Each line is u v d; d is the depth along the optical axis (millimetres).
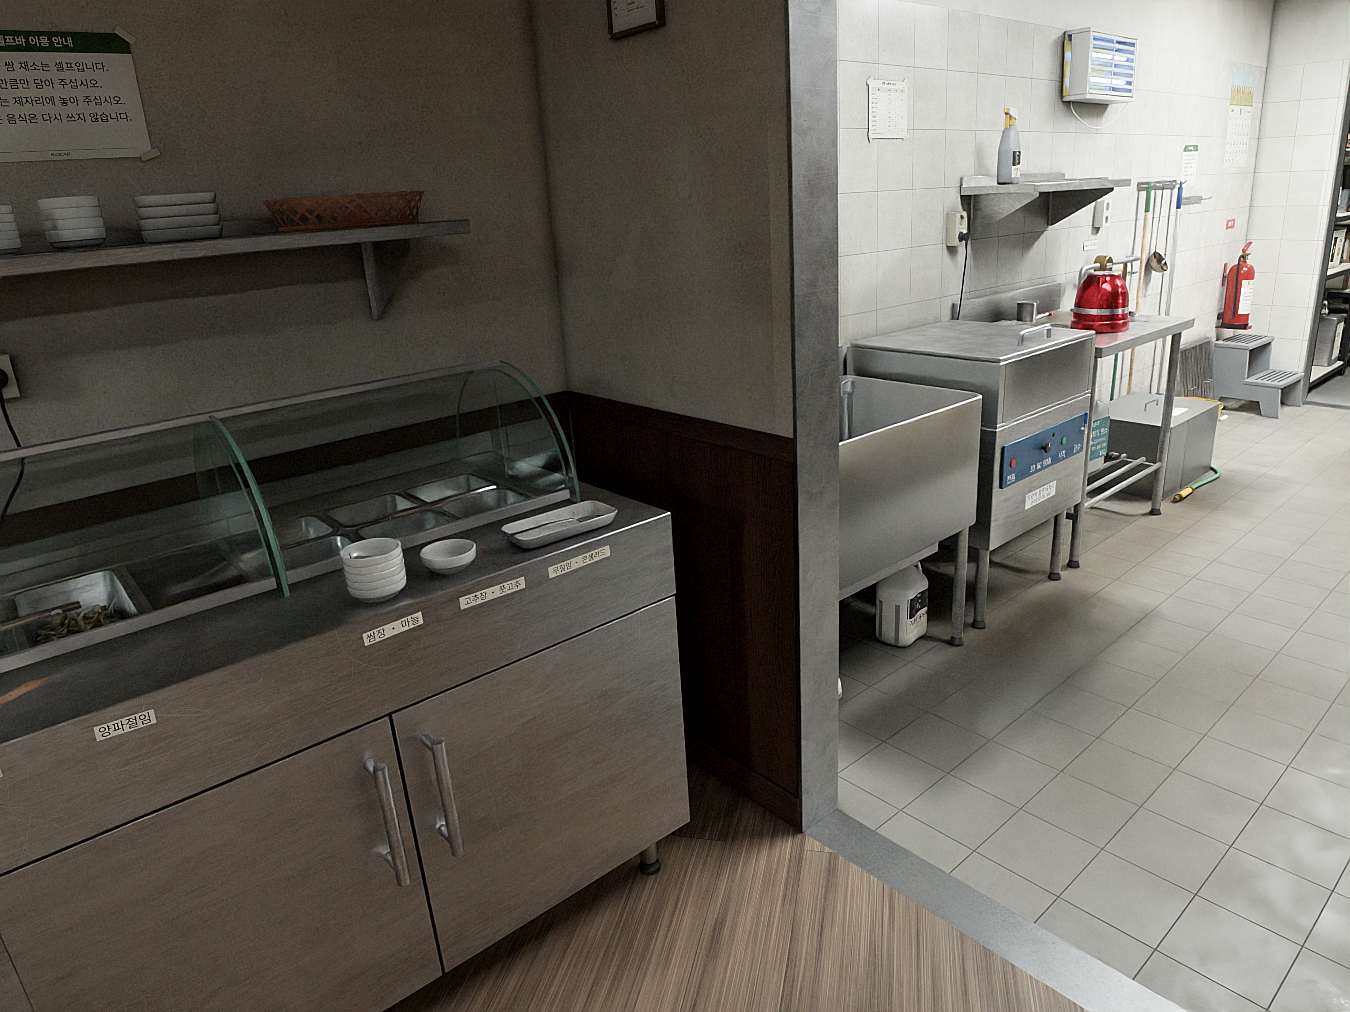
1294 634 2745
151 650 1238
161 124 1591
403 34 1842
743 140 1632
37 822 1066
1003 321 3573
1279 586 3067
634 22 1751
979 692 2553
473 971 1710
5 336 1505
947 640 2856
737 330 1776
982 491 2732
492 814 1541
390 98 1854
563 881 1690
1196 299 5047
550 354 2256
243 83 1665
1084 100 3648
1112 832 1967
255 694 1217
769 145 1588
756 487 1858
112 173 1558
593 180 2003
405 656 1360
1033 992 1587
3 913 1061
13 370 1524
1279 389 5068
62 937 1113
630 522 1626
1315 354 5946
